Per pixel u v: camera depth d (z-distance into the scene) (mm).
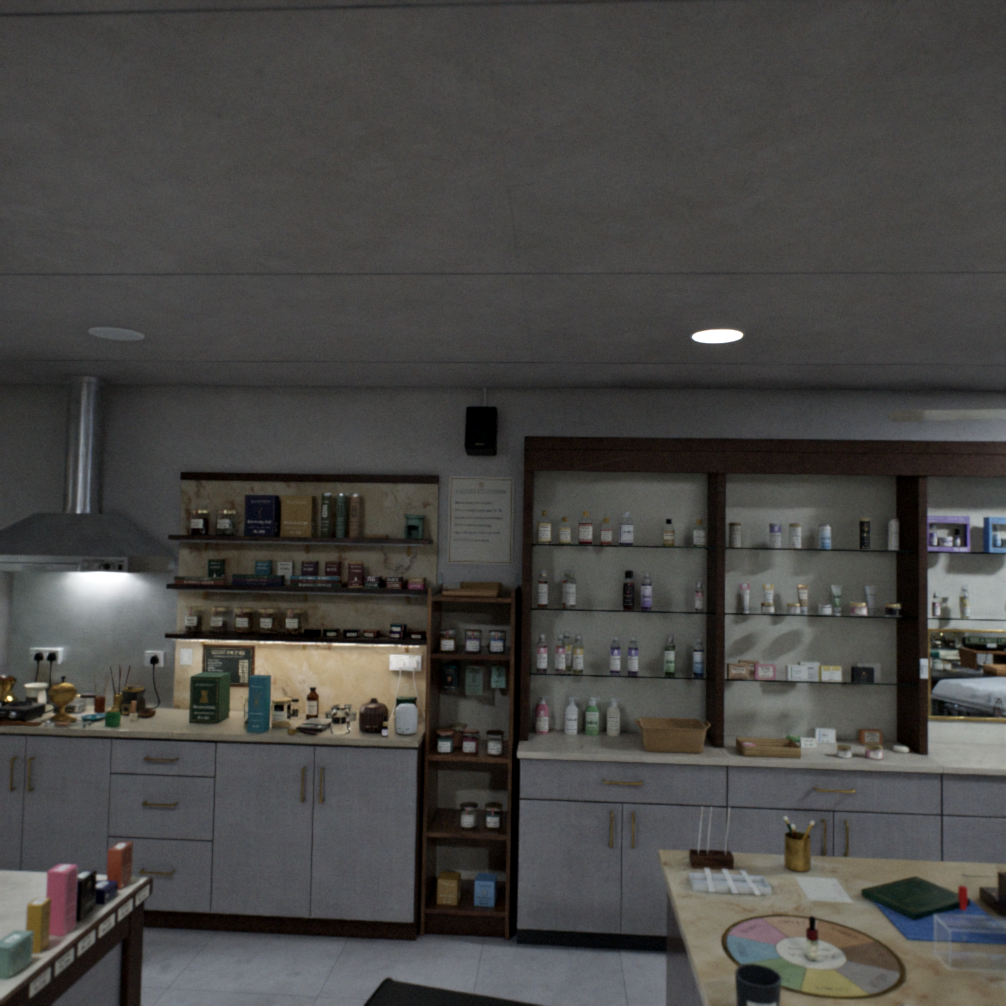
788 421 4149
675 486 4156
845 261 2268
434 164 1726
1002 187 1785
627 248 2199
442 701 4185
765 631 4097
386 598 4224
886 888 2095
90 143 1661
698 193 1845
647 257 2266
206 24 1266
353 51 1329
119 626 4315
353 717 4068
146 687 4291
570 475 4192
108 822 3795
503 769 4151
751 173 1740
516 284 2528
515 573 4202
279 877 3731
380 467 4270
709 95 1440
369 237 2154
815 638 4080
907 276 2384
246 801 3756
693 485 4151
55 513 4055
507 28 1262
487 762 4157
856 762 3623
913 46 1288
